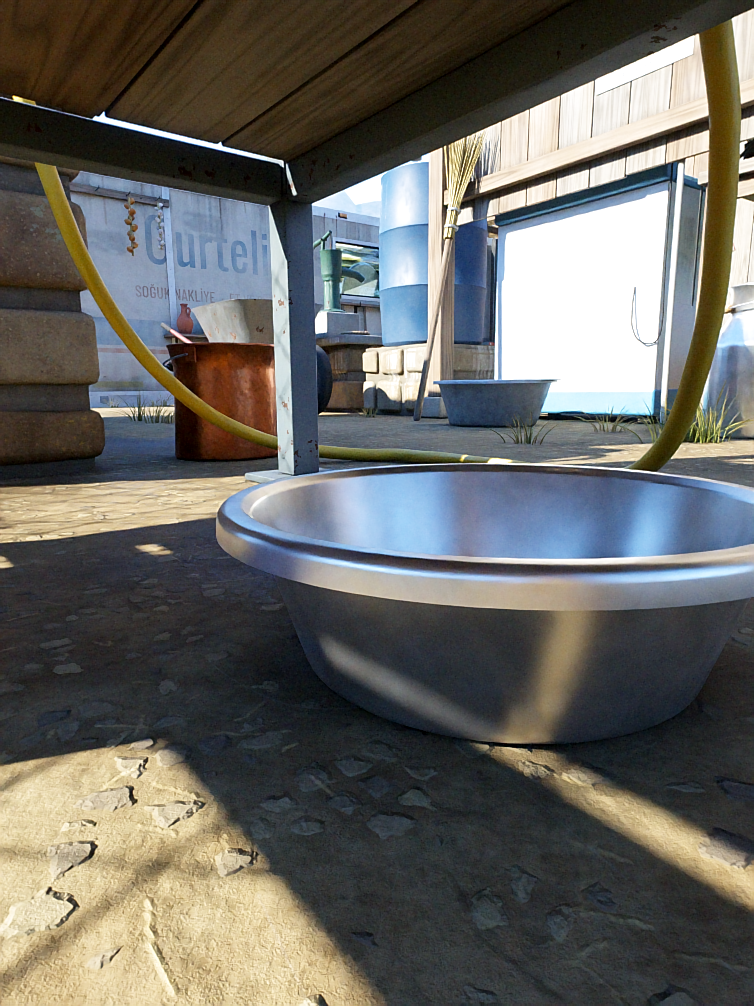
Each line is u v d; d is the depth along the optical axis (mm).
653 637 251
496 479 487
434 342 3085
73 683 339
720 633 276
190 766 264
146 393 5790
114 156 823
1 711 312
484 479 488
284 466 1052
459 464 495
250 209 6169
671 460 1289
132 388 5721
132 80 718
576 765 262
